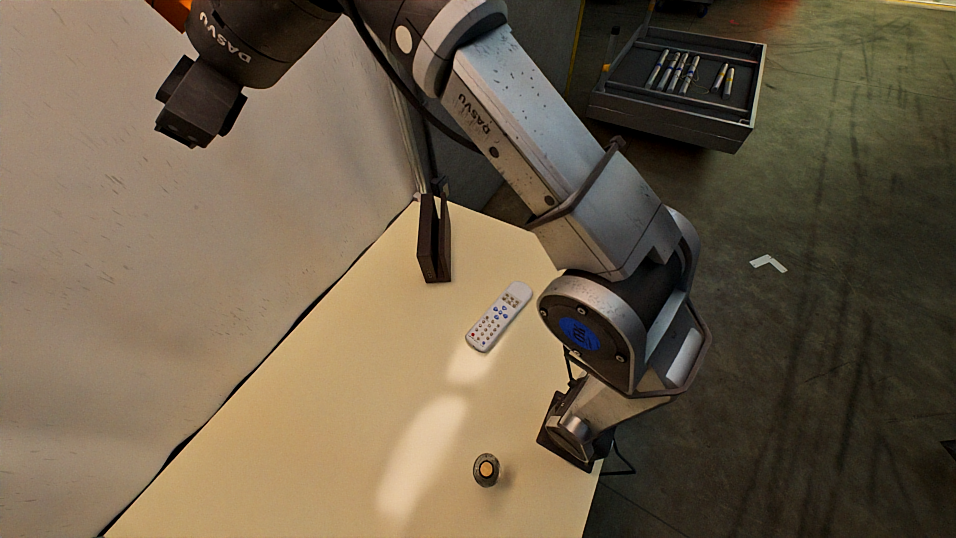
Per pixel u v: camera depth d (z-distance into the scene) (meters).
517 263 0.698
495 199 1.920
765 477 1.080
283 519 0.454
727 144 1.813
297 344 0.608
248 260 0.501
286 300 0.598
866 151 2.047
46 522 0.390
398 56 0.159
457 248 0.729
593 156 0.161
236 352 0.536
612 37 1.747
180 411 0.486
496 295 0.654
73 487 0.398
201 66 0.201
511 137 0.151
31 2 0.252
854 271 1.534
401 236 0.757
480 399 0.538
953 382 1.229
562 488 0.463
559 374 0.557
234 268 0.485
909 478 1.062
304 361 0.588
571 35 2.025
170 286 0.413
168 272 0.405
